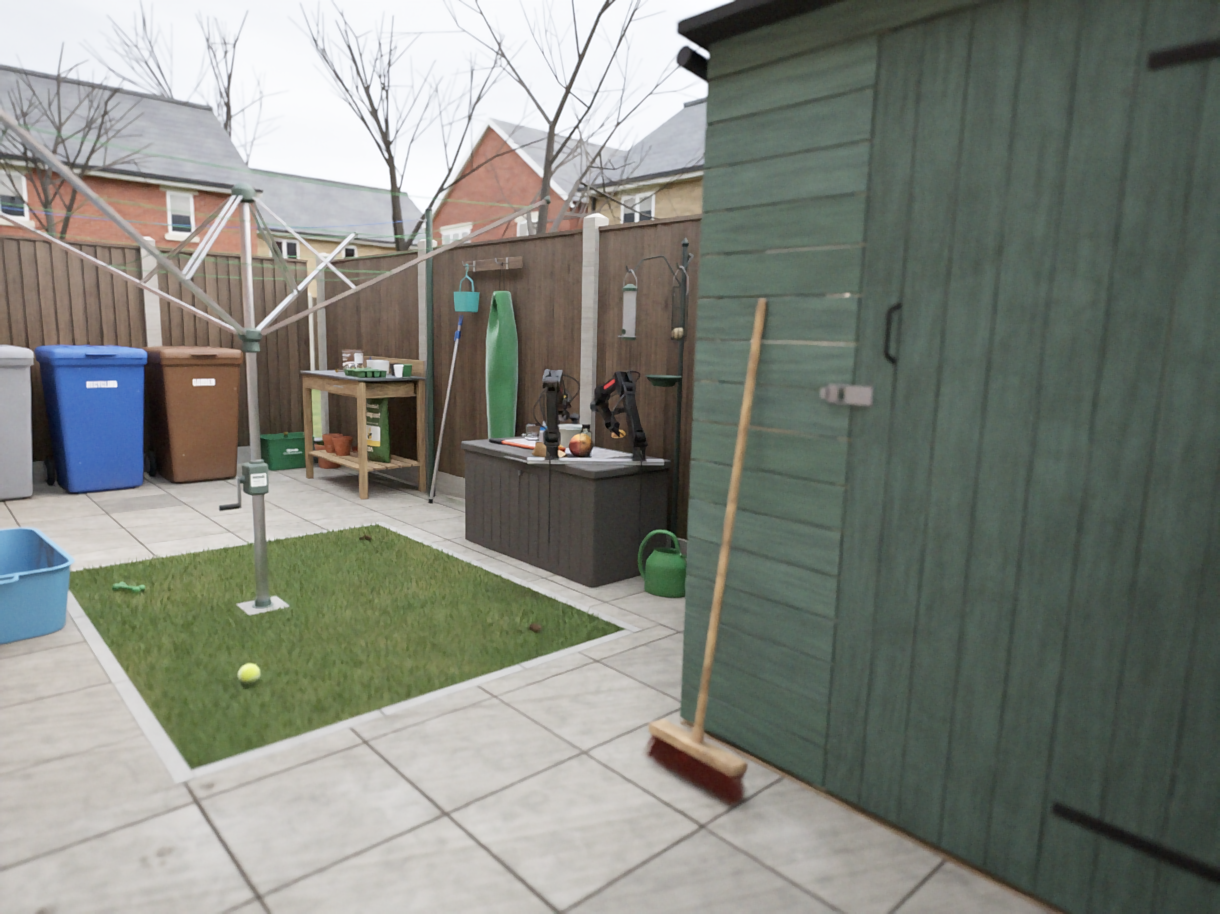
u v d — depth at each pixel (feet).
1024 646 5.469
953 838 5.982
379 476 21.134
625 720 8.107
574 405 15.260
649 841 6.184
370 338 21.473
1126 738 5.052
